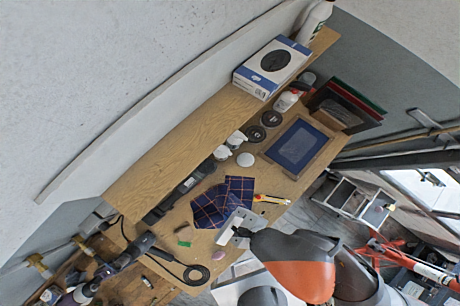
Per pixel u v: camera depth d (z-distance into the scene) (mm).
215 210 722
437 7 325
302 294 264
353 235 1610
